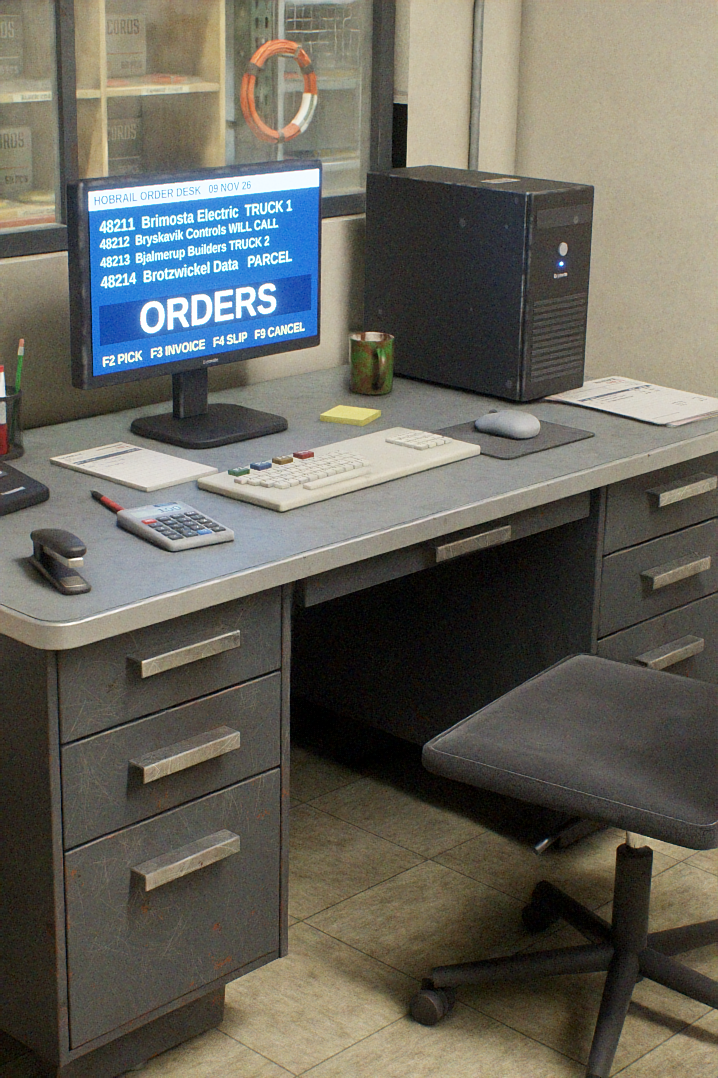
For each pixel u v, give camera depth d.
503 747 2.537
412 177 3.283
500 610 3.157
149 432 2.965
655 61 3.505
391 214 3.332
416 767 3.585
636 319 3.656
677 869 3.210
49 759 2.258
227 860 2.524
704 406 3.216
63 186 3.059
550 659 3.102
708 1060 2.663
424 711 3.334
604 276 3.688
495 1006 2.787
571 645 3.064
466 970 2.722
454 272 3.258
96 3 4.702
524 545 3.090
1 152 4.892
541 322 3.195
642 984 2.854
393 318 3.381
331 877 3.160
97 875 2.357
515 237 3.149
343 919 3.026
